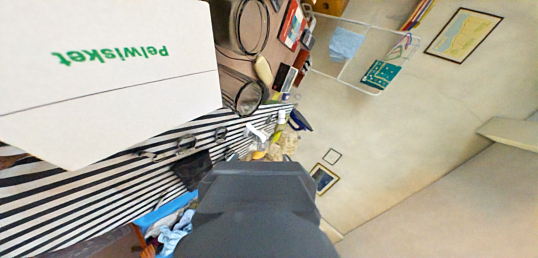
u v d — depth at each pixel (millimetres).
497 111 1055
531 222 677
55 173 165
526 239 658
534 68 888
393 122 1504
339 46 1428
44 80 65
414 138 1430
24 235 168
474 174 1115
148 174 293
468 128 1181
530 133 792
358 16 1449
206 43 125
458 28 1071
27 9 51
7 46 52
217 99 179
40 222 177
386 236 1532
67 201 193
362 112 1657
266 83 532
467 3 1011
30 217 164
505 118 985
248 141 679
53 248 208
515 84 965
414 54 1277
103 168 212
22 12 51
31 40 56
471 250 854
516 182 839
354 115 1716
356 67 1579
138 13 80
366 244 1710
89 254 1035
